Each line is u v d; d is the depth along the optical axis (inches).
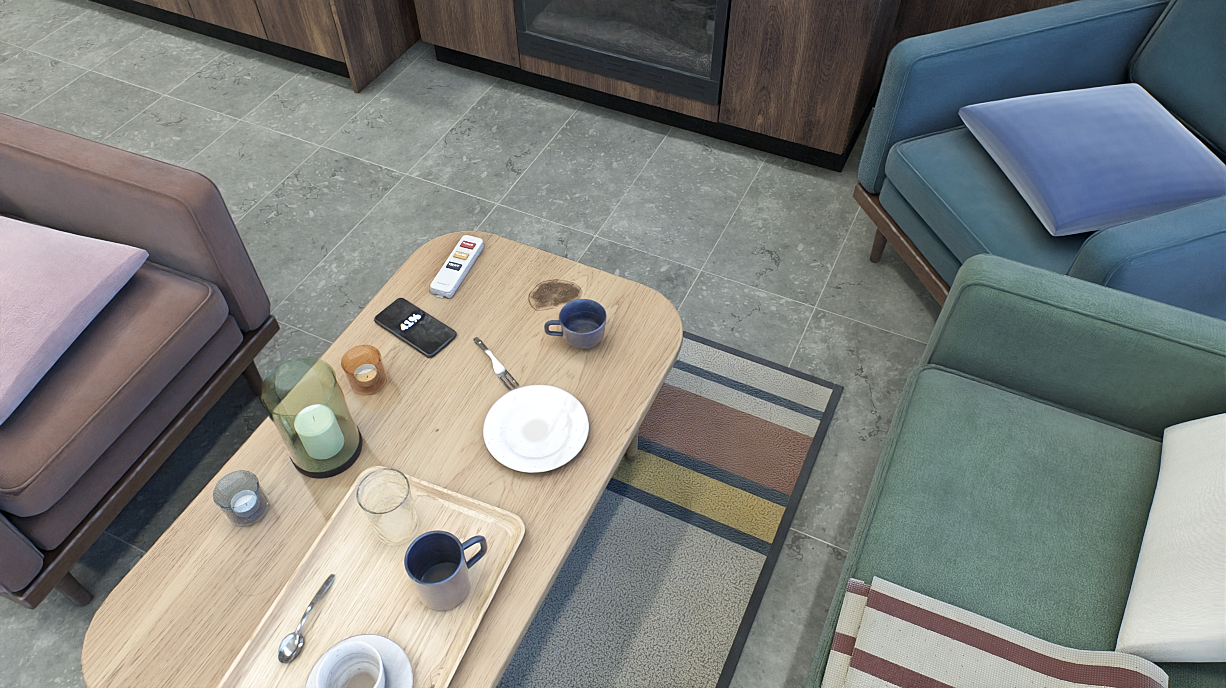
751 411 76.79
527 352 60.02
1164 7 75.88
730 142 101.52
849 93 87.75
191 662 46.66
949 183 71.38
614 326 61.44
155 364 61.29
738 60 90.68
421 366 59.34
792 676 62.27
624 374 58.69
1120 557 50.10
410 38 114.52
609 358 59.59
